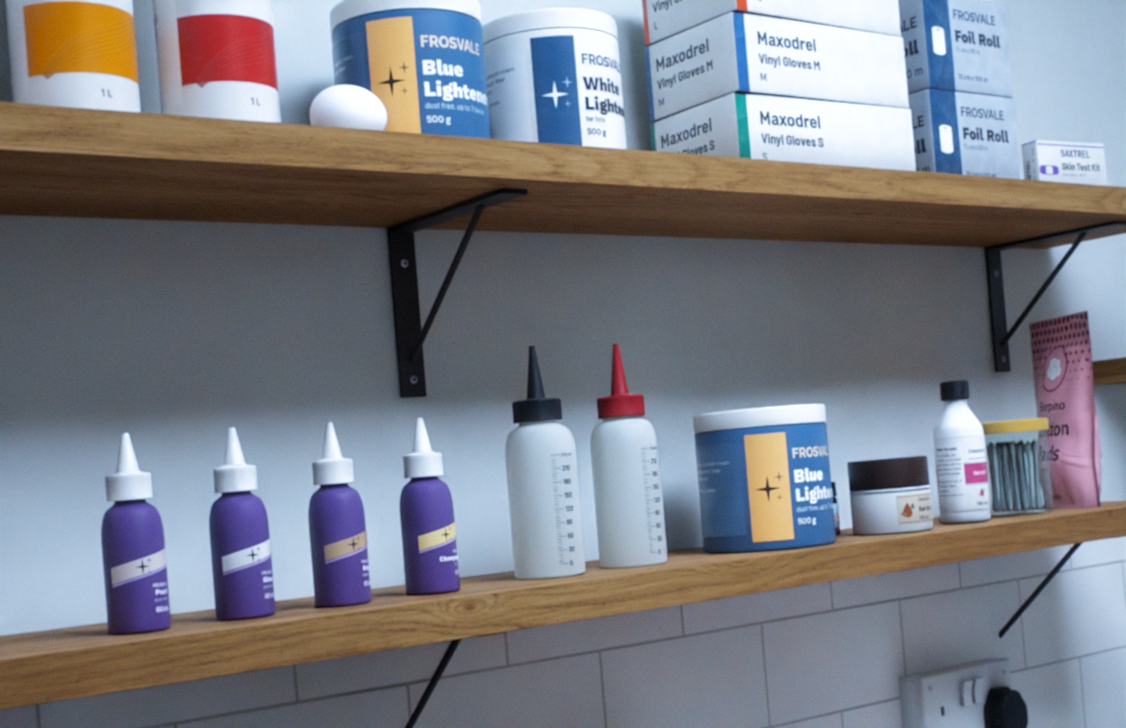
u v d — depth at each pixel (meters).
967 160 1.538
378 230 1.304
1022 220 1.586
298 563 1.241
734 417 1.334
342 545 1.097
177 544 1.182
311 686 1.233
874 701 1.616
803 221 1.468
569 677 1.385
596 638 1.405
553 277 1.410
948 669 1.666
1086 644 1.838
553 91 1.236
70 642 0.986
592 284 1.437
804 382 1.594
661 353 1.482
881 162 1.442
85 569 1.138
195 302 1.202
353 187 1.124
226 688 1.191
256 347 1.231
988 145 1.558
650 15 1.425
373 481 1.286
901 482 1.431
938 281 1.730
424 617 1.074
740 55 1.345
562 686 1.379
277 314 1.244
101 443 1.151
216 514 1.056
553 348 1.405
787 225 1.485
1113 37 1.961
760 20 1.362
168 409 1.184
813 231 1.540
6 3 1.043
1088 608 1.845
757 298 1.562
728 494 1.340
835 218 1.466
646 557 1.264
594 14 1.253
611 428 1.269
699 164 1.253
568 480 1.220
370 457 1.286
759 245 1.568
